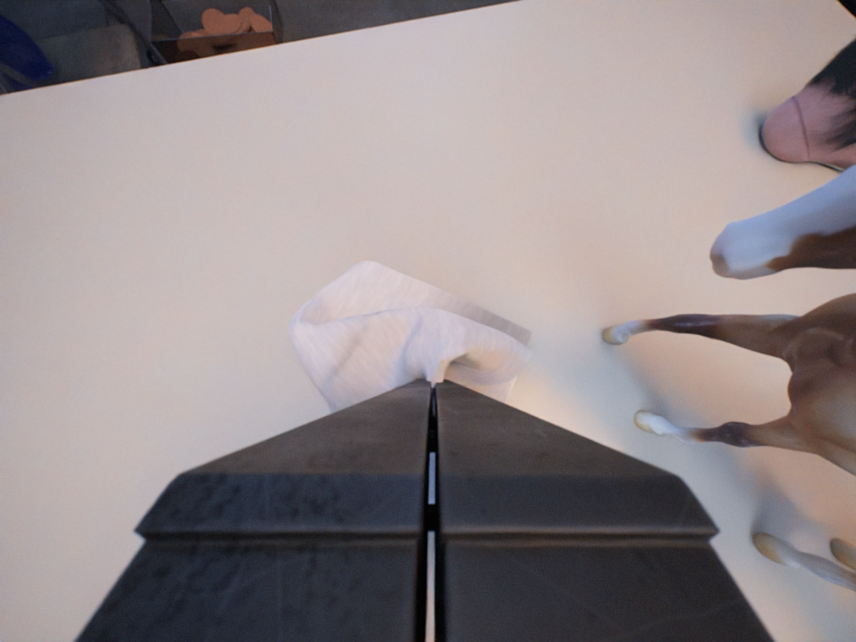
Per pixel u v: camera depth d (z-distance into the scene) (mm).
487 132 206
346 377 141
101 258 166
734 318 108
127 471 137
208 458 141
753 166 210
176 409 146
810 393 77
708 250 188
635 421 154
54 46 981
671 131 215
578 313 171
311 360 136
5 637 119
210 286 165
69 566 126
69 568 126
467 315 165
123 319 157
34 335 152
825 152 201
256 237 174
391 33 229
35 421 141
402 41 228
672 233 190
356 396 142
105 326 156
